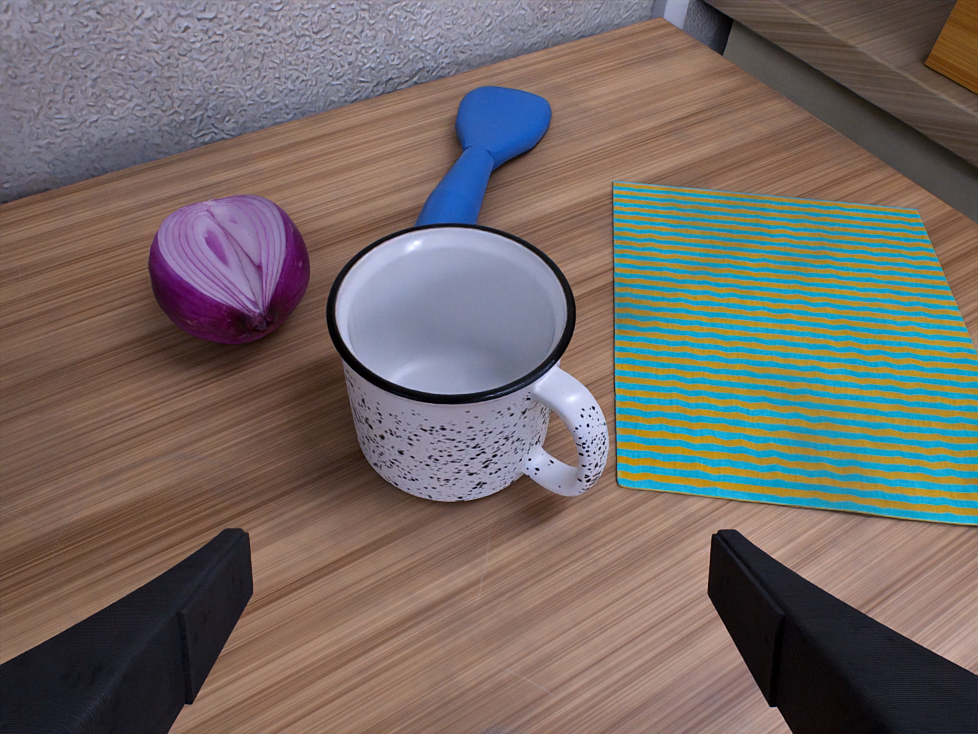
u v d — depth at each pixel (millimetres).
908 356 361
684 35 564
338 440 325
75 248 399
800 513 307
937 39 485
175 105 465
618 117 490
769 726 254
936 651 271
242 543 132
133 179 438
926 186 531
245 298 322
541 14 561
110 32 417
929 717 80
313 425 329
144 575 284
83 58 419
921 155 525
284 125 476
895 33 528
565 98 504
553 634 273
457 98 501
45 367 347
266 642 269
